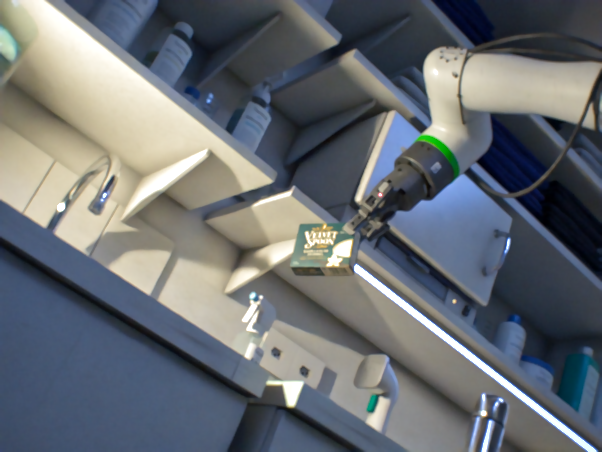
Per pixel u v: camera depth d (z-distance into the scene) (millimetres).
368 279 1634
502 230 1836
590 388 2070
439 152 1432
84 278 983
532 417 1984
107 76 1374
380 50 1984
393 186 1409
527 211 1939
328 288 1785
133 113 1449
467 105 1386
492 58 1348
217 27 1724
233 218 1664
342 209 1605
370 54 2011
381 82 1676
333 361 1897
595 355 2243
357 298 1772
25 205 1502
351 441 1130
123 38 1392
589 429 1923
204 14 1703
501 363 1775
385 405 1681
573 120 1297
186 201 1681
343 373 1909
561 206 2027
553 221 1979
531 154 1988
